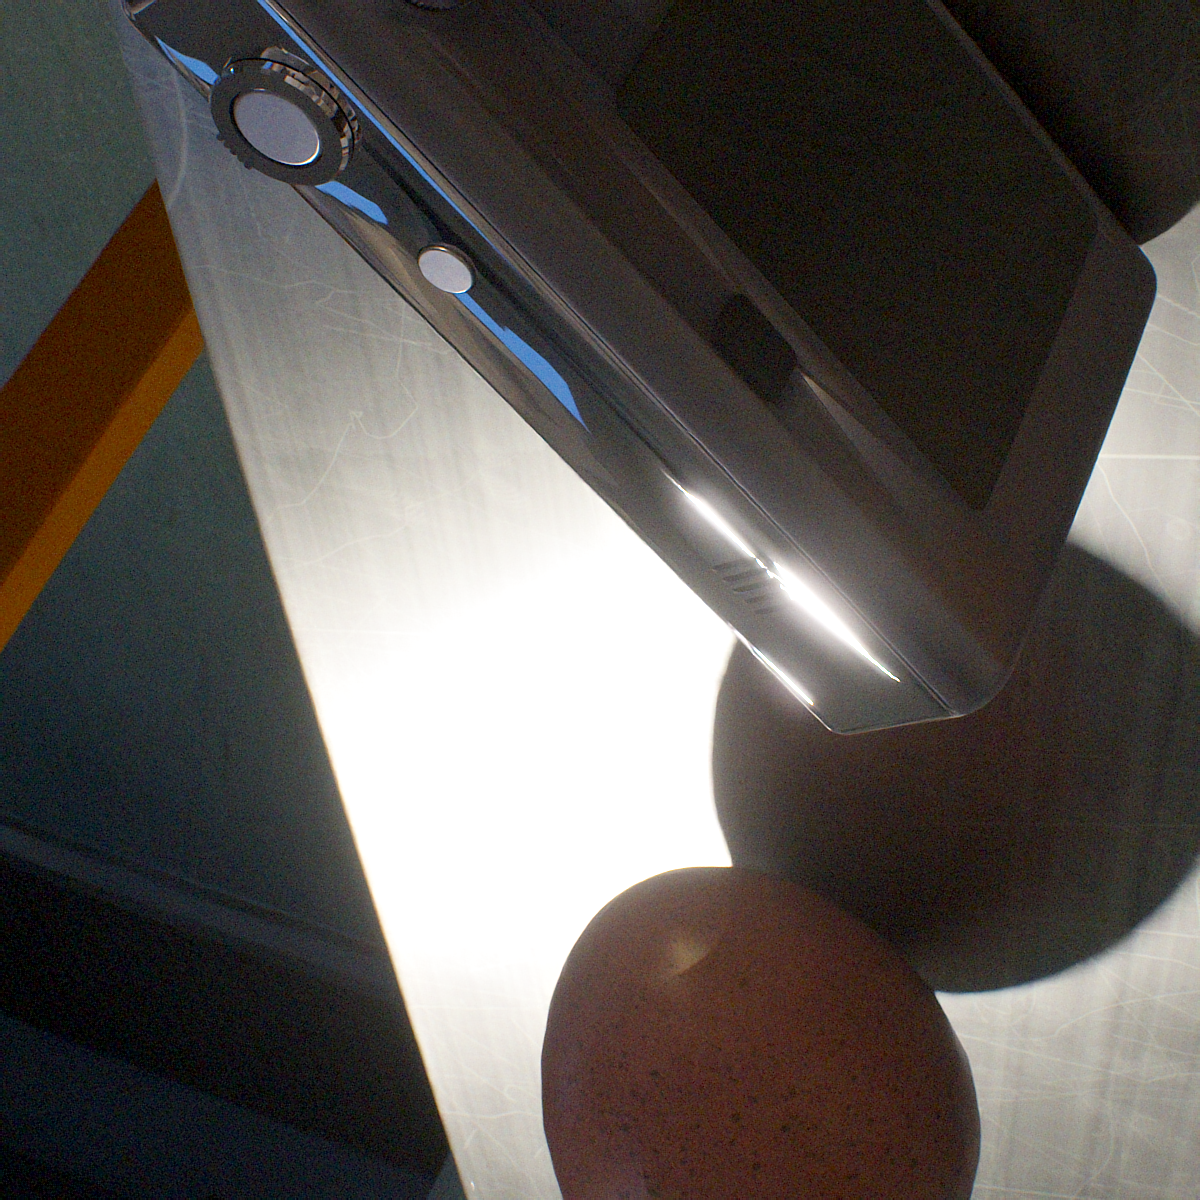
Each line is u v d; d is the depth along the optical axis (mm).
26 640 2490
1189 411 253
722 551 203
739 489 196
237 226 290
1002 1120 392
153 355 815
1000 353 214
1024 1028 366
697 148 193
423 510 321
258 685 2369
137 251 835
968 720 311
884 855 343
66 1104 3613
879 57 210
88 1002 3215
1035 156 223
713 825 354
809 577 201
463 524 320
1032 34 224
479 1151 489
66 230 1923
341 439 316
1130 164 231
